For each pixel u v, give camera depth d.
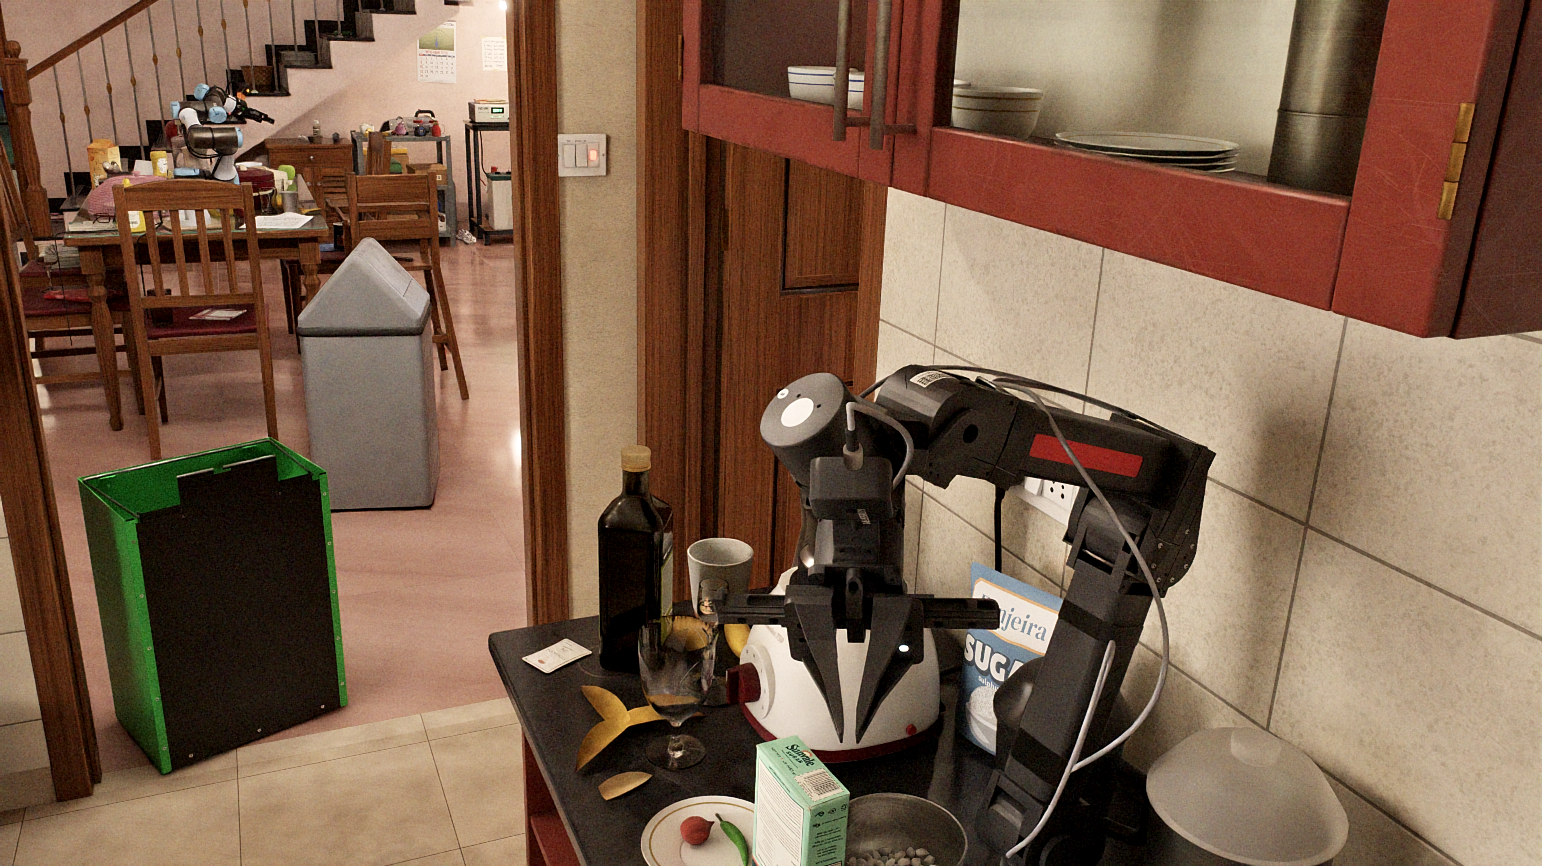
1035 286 1.326
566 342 2.636
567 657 1.463
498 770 2.648
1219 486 1.102
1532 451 0.828
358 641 3.160
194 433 4.614
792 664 1.243
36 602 2.355
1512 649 0.856
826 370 2.795
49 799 2.492
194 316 4.485
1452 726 0.906
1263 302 1.032
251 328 4.389
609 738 1.298
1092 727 0.975
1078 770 0.976
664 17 2.432
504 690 2.958
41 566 2.339
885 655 0.699
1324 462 0.990
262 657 2.674
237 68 8.357
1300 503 1.018
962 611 0.726
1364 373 0.946
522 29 2.400
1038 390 1.340
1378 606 0.956
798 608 0.710
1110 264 1.208
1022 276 1.346
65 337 5.828
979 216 1.411
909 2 0.924
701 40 1.333
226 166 4.480
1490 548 0.864
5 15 7.736
